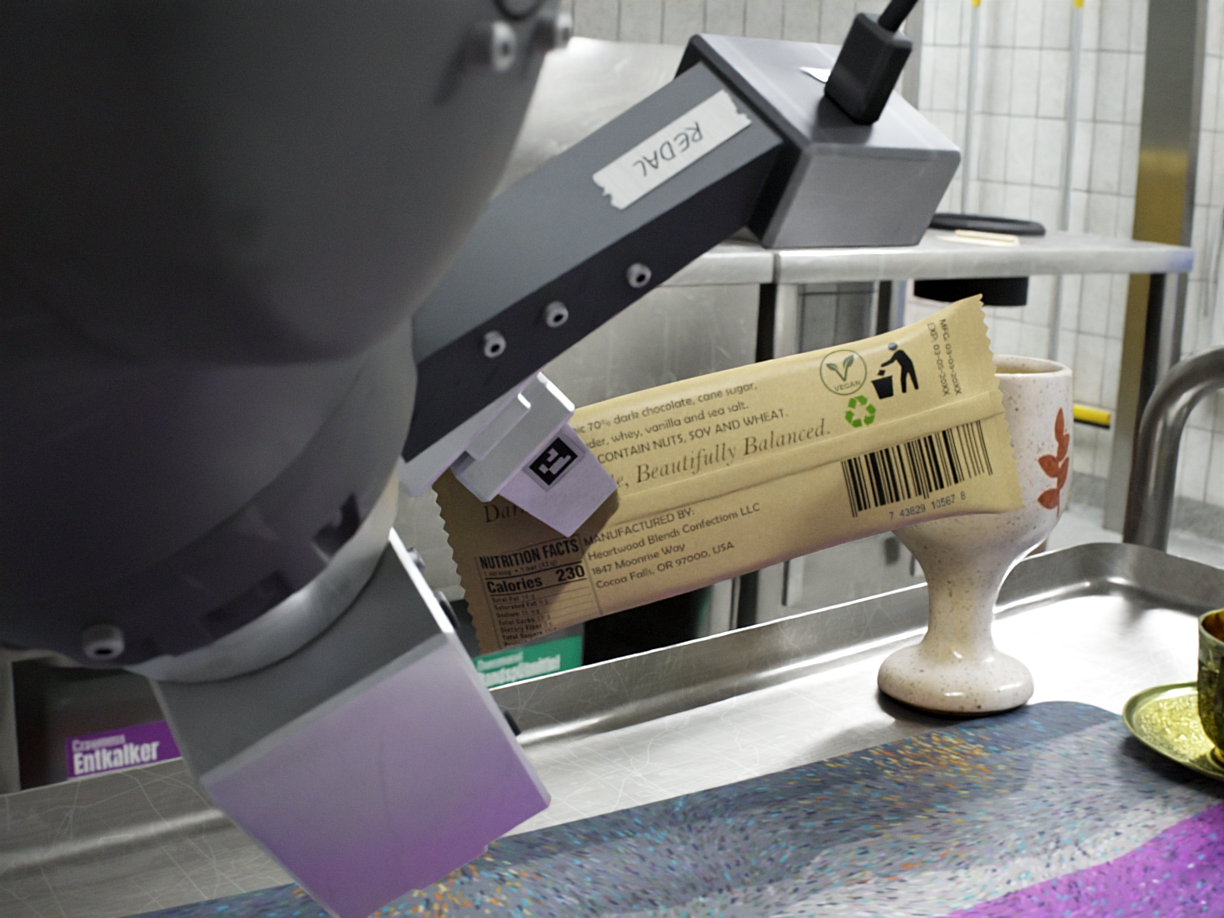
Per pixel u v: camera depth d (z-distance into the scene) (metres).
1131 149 4.404
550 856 0.538
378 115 0.140
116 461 0.195
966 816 0.582
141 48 0.117
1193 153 4.118
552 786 0.600
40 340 0.151
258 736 0.268
